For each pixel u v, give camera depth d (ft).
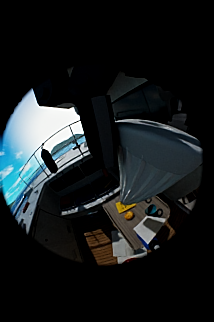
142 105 0.962
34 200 0.984
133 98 0.950
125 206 1.141
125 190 0.186
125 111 1.970
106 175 3.240
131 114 1.850
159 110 0.556
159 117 0.760
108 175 3.355
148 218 0.481
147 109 0.941
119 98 1.409
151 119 1.145
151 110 0.832
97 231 1.554
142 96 0.601
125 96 1.097
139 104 1.025
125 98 1.207
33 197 1.182
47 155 1.821
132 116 1.909
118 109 2.188
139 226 0.452
